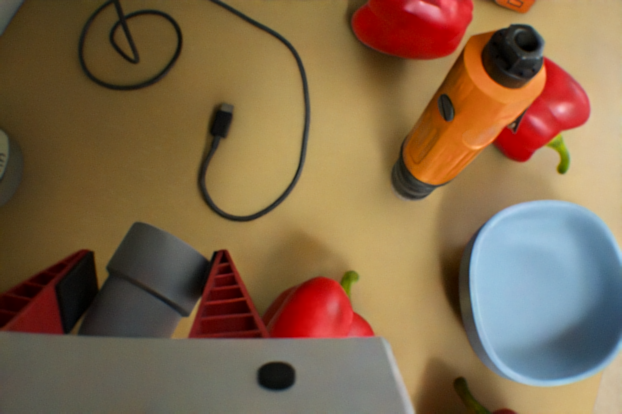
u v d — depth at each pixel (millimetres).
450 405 346
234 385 76
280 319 290
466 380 337
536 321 352
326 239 372
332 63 413
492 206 390
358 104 404
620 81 436
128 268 163
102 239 359
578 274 361
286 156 387
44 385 73
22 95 385
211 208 372
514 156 377
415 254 374
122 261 165
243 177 380
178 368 80
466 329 328
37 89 387
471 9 378
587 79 432
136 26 409
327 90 406
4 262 348
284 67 408
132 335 158
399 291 366
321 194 381
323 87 406
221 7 420
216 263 169
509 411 320
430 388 348
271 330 292
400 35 375
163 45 406
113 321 157
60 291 150
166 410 69
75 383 74
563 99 340
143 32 408
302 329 281
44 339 86
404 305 363
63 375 76
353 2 432
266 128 392
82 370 78
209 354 84
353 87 408
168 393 73
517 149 369
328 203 380
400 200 385
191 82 399
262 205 375
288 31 418
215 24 415
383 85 411
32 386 72
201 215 370
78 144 377
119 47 398
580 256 360
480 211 388
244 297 144
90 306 165
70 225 360
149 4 416
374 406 71
